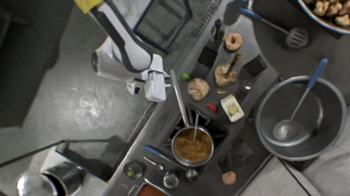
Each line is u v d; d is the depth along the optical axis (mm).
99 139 2041
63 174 1840
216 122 1090
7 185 2262
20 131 2078
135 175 1204
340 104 820
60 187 2049
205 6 1668
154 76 769
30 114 2022
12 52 1874
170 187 1108
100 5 458
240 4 937
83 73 1880
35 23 1794
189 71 1030
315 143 941
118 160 2093
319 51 965
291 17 936
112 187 1238
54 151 1982
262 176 1039
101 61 603
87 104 1954
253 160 1130
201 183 1189
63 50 1838
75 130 2033
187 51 1769
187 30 1724
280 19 942
